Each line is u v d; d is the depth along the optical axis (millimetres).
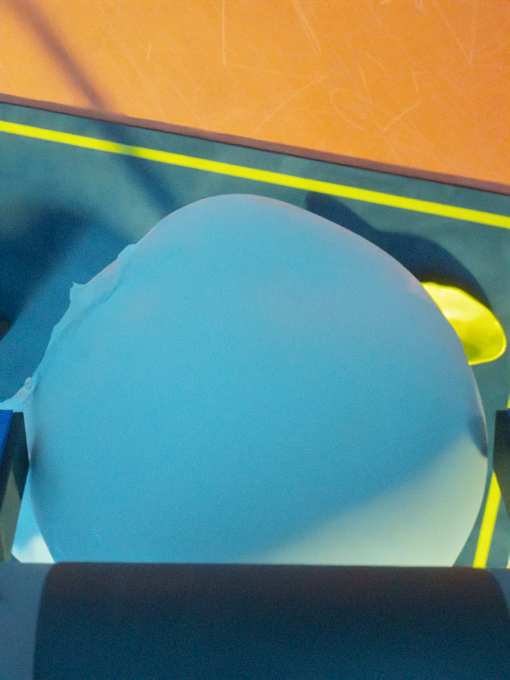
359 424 204
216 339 211
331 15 486
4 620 170
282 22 495
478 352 518
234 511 202
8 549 215
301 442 202
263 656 146
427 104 487
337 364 209
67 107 550
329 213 522
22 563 179
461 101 481
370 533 204
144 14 516
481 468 220
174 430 207
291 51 499
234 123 522
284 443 202
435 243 509
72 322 233
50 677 148
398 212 510
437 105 486
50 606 154
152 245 233
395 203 508
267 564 161
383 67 487
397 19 477
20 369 625
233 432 203
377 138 501
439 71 479
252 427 203
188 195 544
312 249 232
